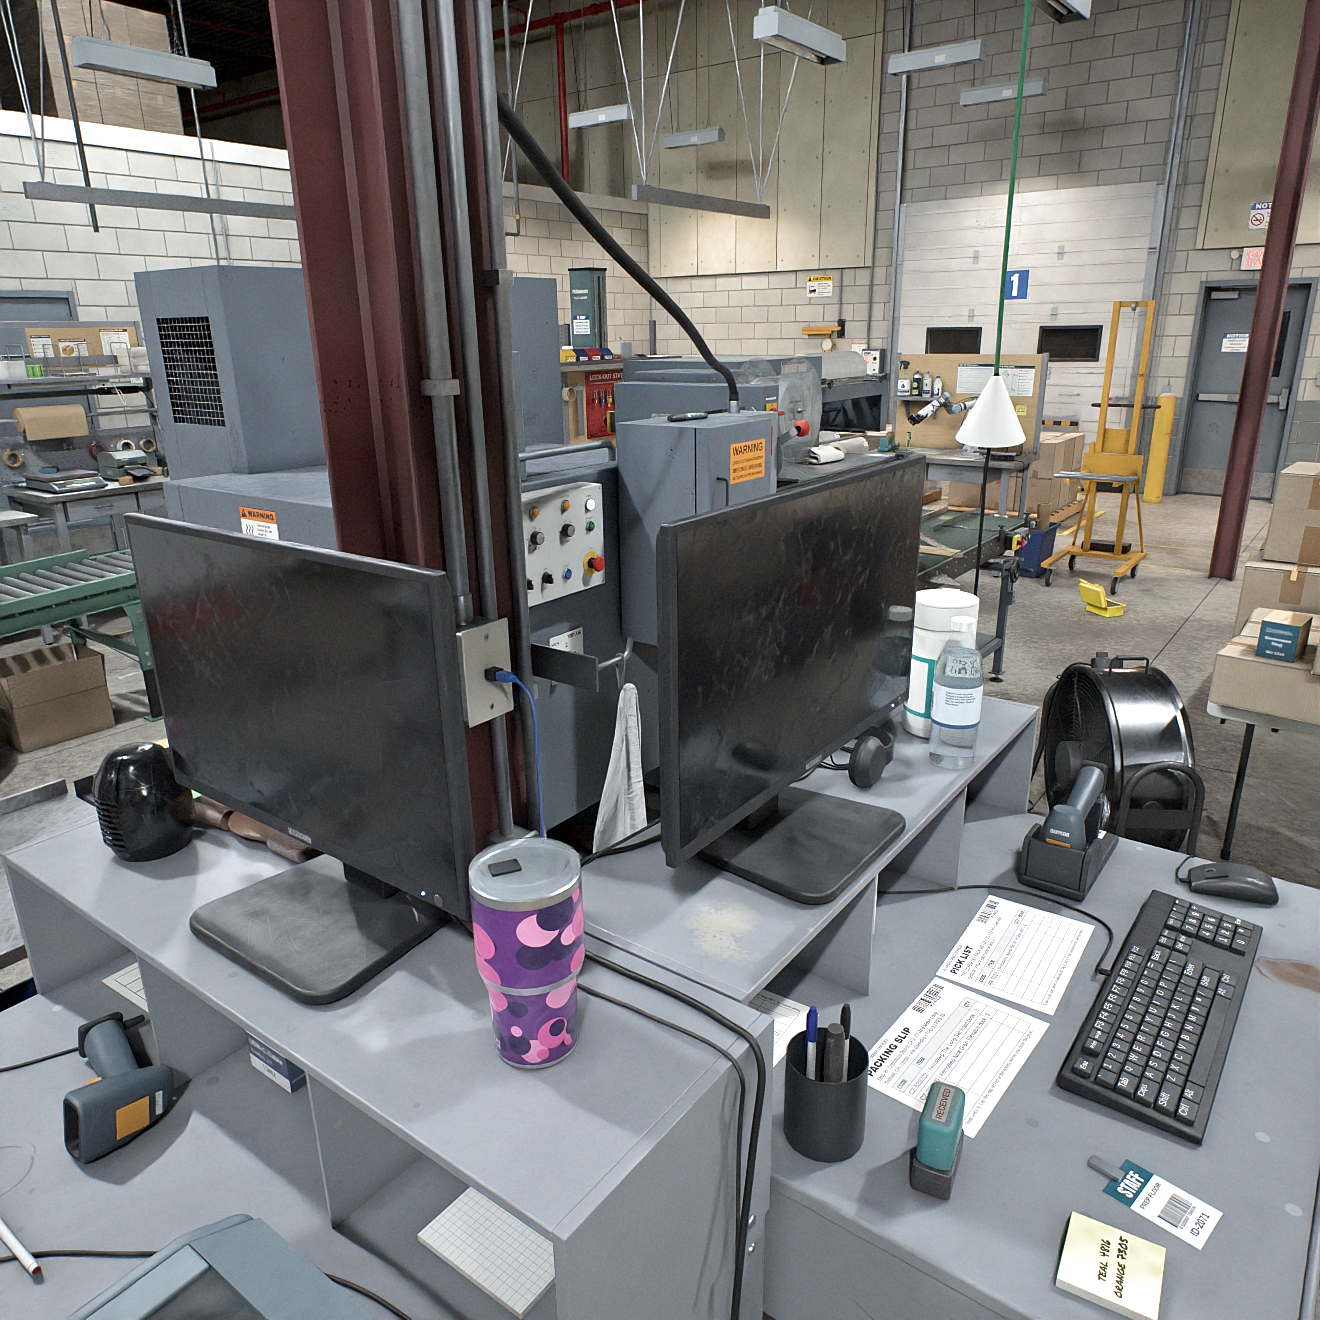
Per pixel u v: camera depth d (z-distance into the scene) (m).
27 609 4.339
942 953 1.263
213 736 1.006
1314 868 3.406
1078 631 6.038
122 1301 0.633
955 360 7.581
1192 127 9.600
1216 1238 0.866
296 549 0.827
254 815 1.001
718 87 12.345
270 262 9.277
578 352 6.454
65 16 8.082
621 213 13.030
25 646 6.086
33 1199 0.925
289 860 1.126
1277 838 3.606
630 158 13.371
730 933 0.994
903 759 1.384
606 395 6.972
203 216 8.707
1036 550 7.224
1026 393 7.337
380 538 1.211
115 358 6.731
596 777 2.840
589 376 6.794
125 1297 0.635
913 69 8.427
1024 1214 0.892
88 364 6.602
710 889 1.073
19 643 6.148
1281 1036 1.108
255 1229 0.703
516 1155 0.719
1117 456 6.985
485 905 0.749
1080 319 10.580
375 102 0.940
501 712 1.153
